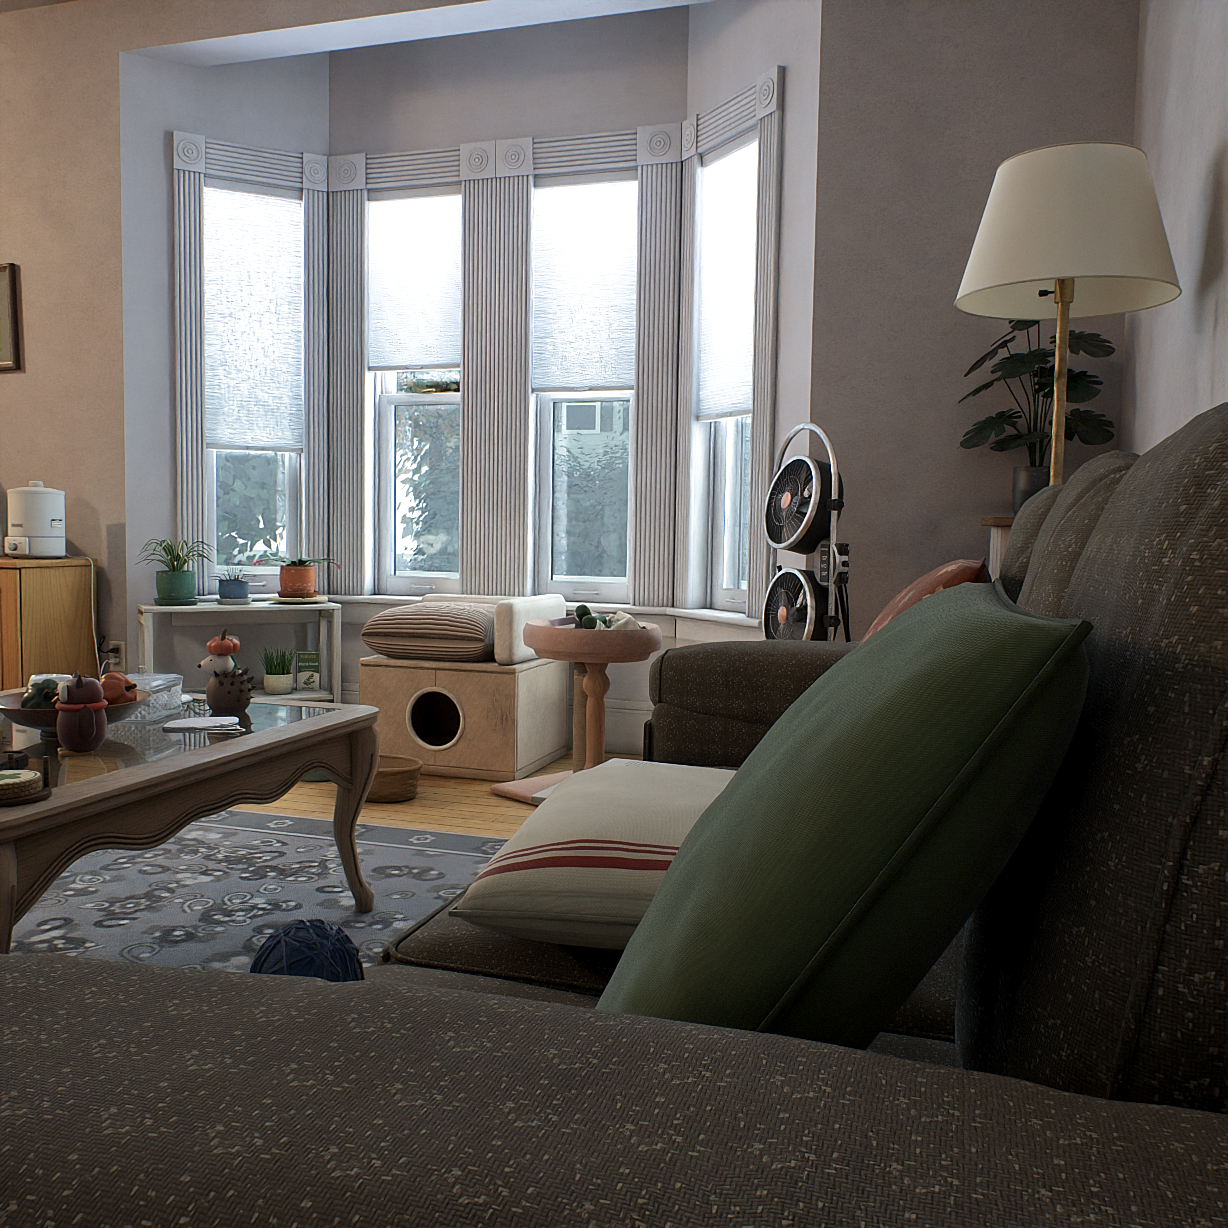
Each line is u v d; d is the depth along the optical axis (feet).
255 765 6.711
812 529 10.105
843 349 11.119
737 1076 1.257
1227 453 1.550
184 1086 1.245
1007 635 1.531
